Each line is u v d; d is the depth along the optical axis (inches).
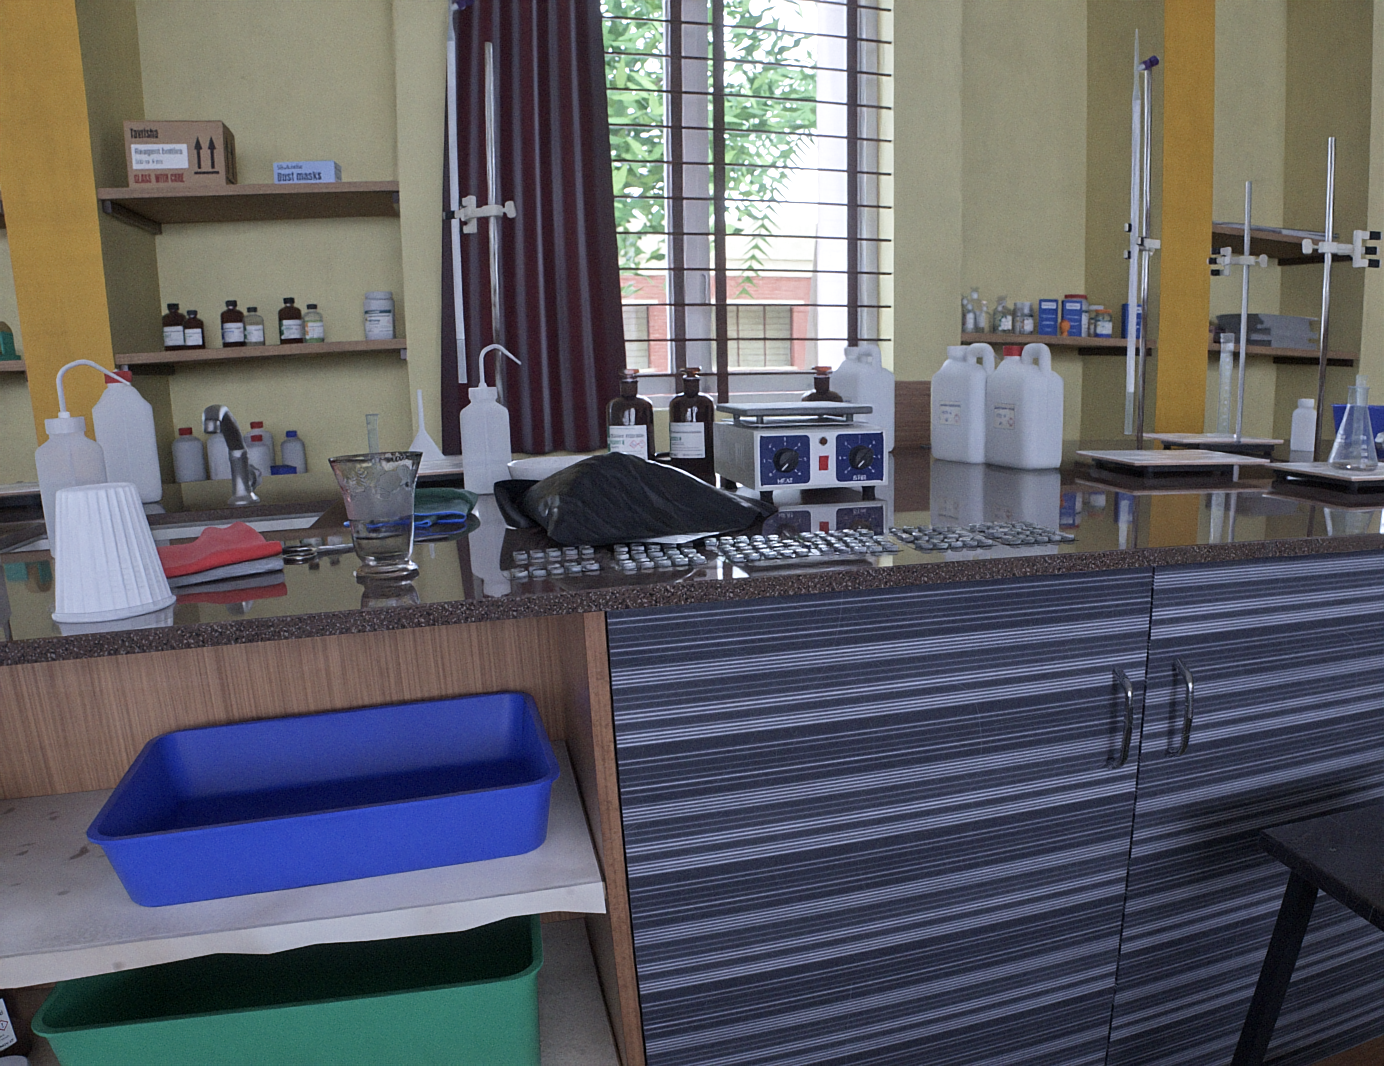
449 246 110.78
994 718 41.64
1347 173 163.96
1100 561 41.08
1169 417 156.03
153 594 31.35
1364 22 154.29
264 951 33.22
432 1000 37.48
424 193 111.40
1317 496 60.00
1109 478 67.06
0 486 64.15
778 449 55.68
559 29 106.71
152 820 38.16
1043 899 45.05
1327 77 164.18
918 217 133.83
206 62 115.30
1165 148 144.36
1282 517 50.97
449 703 47.33
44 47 92.90
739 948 40.03
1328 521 49.97
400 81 107.08
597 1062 42.47
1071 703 42.87
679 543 42.12
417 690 48.50
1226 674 45.72
